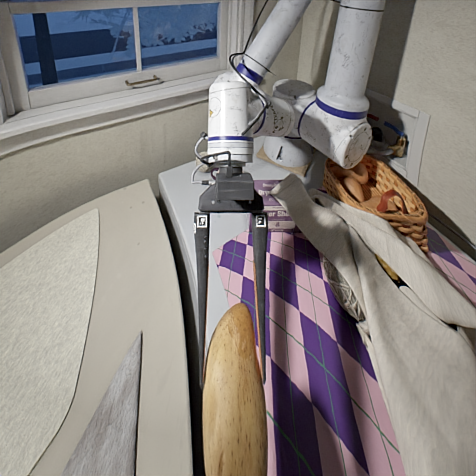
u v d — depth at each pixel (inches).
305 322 24.81
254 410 17.24
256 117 22.52
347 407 23.18
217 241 28.83
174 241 33.17
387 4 35.33
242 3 40.64
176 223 31.50
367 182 36.52
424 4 31.65
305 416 22.62
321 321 25.02
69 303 26.22
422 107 33.20
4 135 28.26
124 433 22.26
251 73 29.31
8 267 29.30
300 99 36.61
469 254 33.94
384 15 35.85
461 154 31.38
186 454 21.94
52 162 32.86
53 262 28.58
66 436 22.90
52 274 27.91
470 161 31.06
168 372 23.28
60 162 33.32
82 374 23.94
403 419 22.27
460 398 23.49
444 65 30.82
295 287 26.12
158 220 31.08
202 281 18.44
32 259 29.23
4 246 33.39
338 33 30.77
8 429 23.59
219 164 21.09
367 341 24.77
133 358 23.60
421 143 33.85
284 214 29.20
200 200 20.06
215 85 23.31
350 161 31.46
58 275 27.74
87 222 31.06
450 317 25.41
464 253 32.01
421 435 22.11
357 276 25.32
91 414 23.03
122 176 38.18
